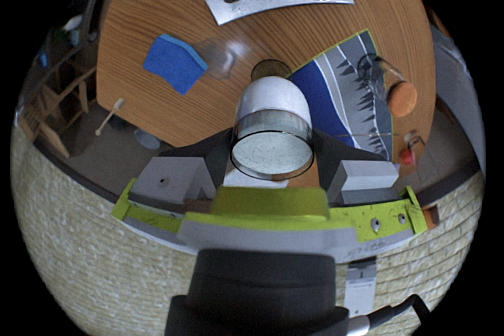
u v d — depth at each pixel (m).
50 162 0.430
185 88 0.212
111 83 0.206
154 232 0.055
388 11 0.055
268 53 0.180
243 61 0.195
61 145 0.427
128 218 0.060
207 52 0.182
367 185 0.058
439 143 0.282
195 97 0.259
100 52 0.133
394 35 0.083
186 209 0.054
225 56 0.188
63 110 0.575
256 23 0.140
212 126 0.325
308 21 0.125
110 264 0.635
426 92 0.123
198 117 0.303
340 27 0.118
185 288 1.006
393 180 0.053
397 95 0.096
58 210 0.416
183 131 0.345
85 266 0.429
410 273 0.206
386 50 0.114
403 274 0.235
